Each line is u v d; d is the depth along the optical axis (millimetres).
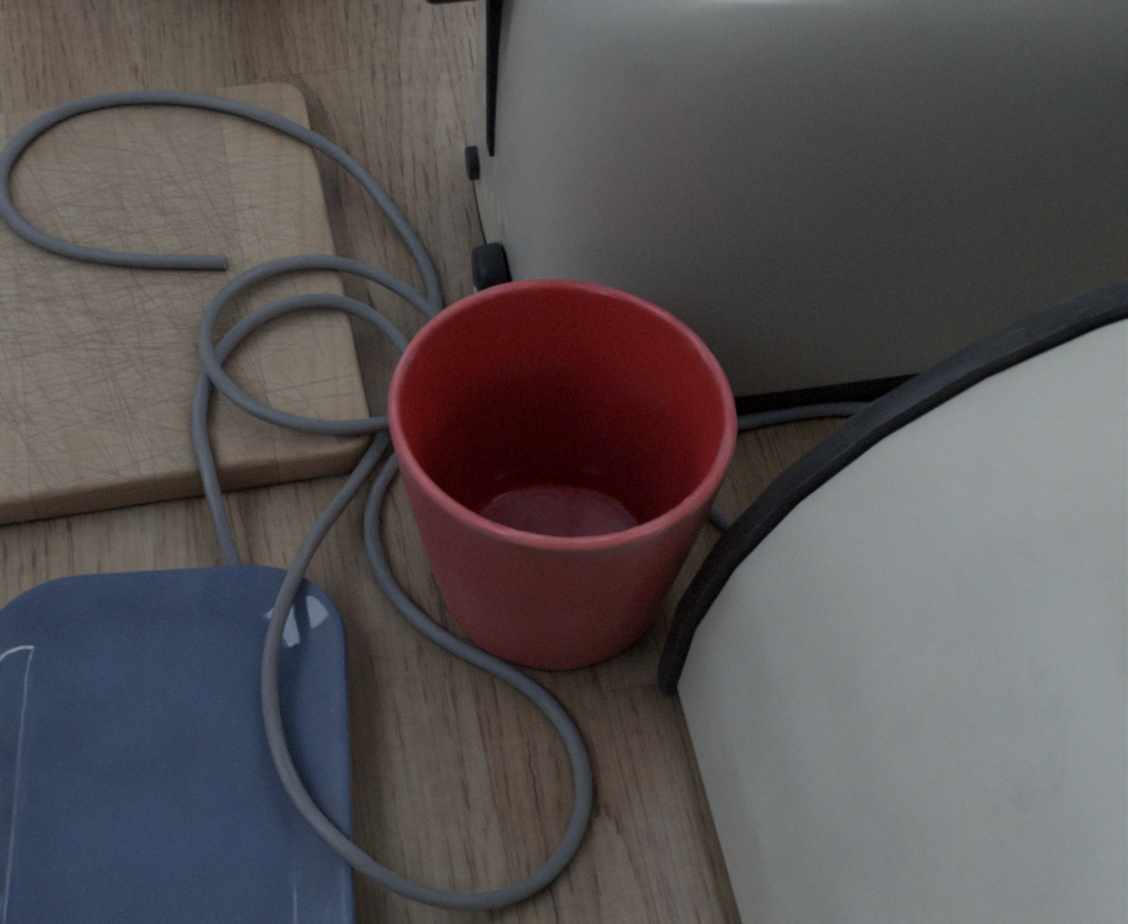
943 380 531
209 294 720
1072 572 489
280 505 681
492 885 595
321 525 655
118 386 692
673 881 598
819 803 528
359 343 729
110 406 686
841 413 712
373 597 659
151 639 638
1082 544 491
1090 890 453
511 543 559
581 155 609
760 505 567
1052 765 471
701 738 606
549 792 615
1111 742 464
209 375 684
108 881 584
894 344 691
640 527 562
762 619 564
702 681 600
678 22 567
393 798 612
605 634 618
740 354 679
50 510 669
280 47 831
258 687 628
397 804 611
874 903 502
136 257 723
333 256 727
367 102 812
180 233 739
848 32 575
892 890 497
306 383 695
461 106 812
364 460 682
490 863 599
